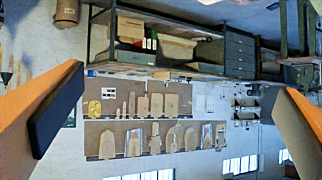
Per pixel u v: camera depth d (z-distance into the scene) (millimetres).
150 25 3706
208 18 4162
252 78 4808
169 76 3566
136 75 4137
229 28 4514
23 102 55
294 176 6497
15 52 3130
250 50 4787
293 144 68
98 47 3775
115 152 3904
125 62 3155
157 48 4375
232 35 4495
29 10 3223
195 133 4766
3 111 51
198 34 4104
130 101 4002
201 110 4934
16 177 52
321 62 2302
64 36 3490
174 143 4446
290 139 70
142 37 3477
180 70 3597
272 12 3740
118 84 3949
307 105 70
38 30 3291
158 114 4298
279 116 79
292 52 6424
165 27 3784
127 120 4028
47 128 60
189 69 3759
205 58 4656
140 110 4101
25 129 54
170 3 3585
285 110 75
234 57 4515
